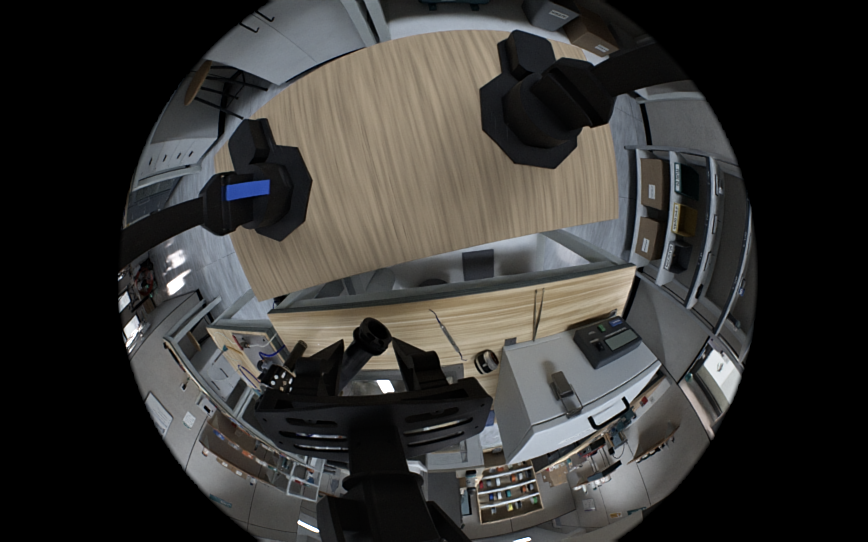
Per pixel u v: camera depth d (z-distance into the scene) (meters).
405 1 0.301
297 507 1.023
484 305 0.395
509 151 0.288
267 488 0.849
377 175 0.309
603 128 0.251
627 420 0.726
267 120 0.221
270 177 0.230
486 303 0.393
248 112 0.611
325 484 3.522
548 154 0.286
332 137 0.269
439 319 0.405
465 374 0.491
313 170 0.293
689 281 0.630
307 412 0.070
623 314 1.500
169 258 0.950
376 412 0.082
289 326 0.412
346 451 0.082
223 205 0.173
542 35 0.409
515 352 0.421
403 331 0.417
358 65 0.204
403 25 0.424
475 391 0.111
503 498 1.809
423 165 0.306
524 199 0.333
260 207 0.237
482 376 0.500
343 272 0.385
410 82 0.234
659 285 0.813
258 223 0.248
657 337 0.975
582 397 0.267
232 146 0.191
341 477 3.986
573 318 0.428
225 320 0.481
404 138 0.283
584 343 0.358
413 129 0.276
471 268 0.976
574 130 0.204
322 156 0.283
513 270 1.007
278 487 1.047
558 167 0.304
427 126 0.275
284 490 1.068
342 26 0.297
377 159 0.296
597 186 0.314
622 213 1.050
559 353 0.385
